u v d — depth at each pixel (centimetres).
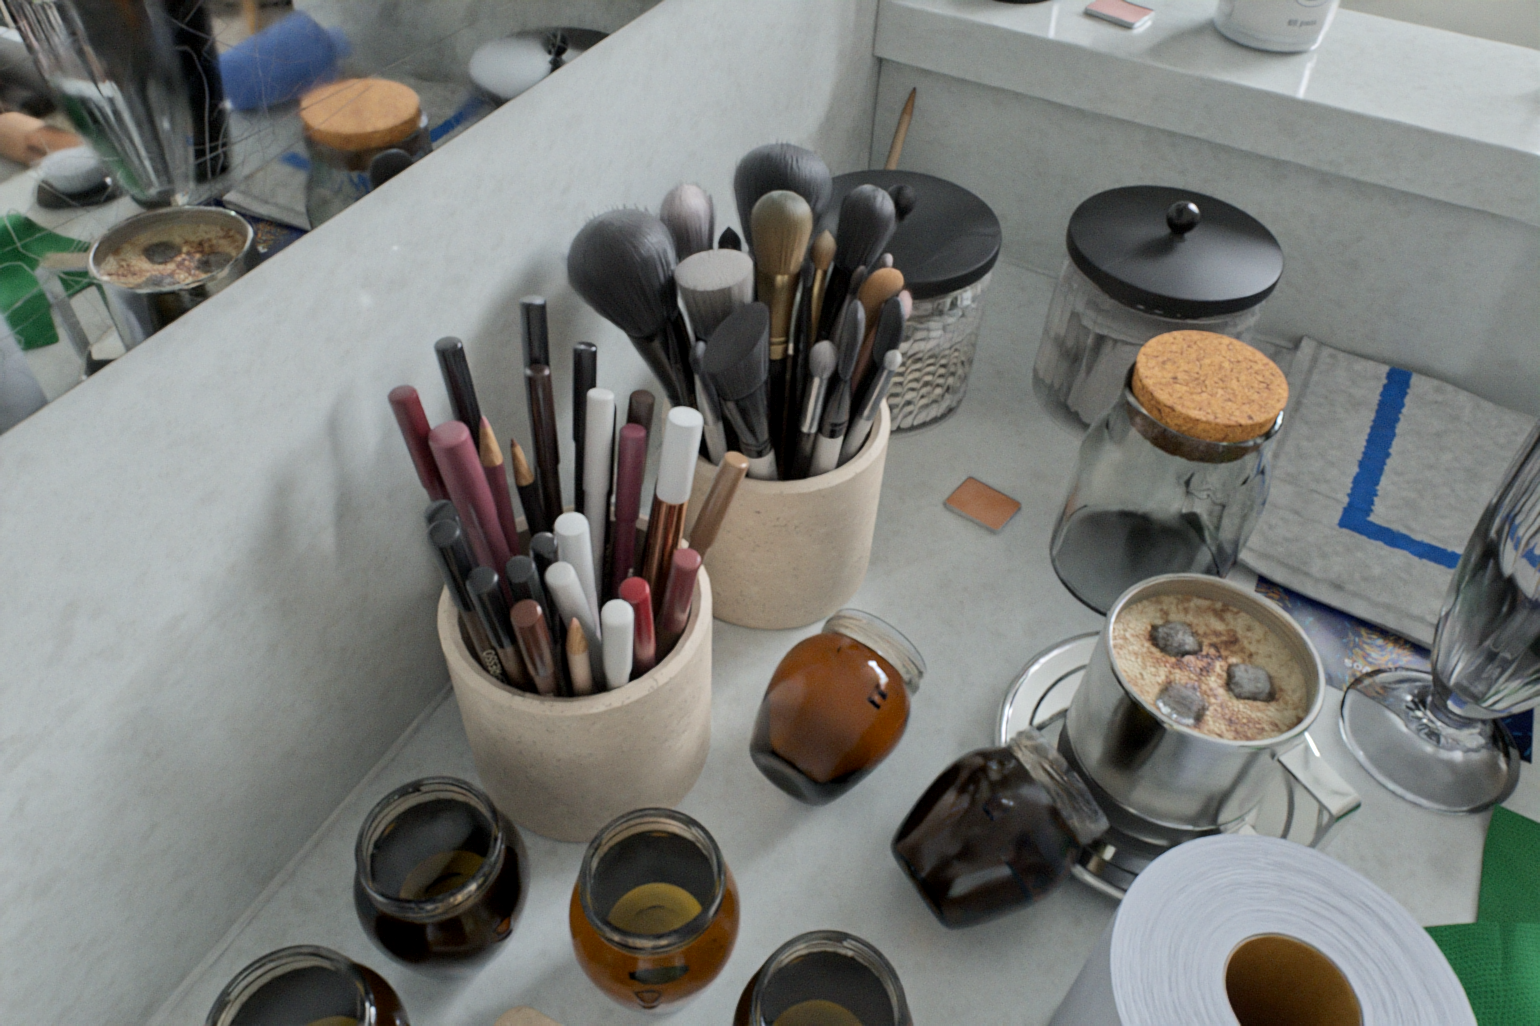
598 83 43.1
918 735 48.6
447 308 39.7
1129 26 63.6
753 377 41.3
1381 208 61.4
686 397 46.1
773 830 45.2
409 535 42.6
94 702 31.7
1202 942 32.3
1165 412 46.1
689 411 38.6
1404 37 64.2
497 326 42.9
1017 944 42.3
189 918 39.1
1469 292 62.0
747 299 42.9
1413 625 53.1
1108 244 56.8
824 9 59.4
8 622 28.3
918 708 49.5
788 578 49.6
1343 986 31.9
